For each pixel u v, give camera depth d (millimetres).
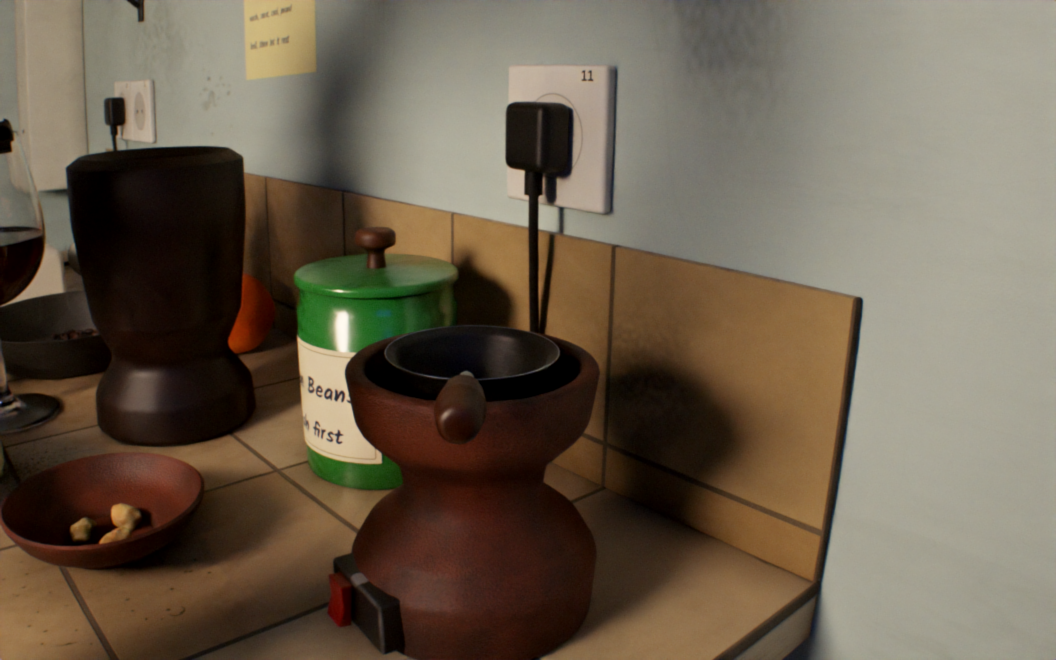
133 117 1077
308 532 456
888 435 379
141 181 501
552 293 522
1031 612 336
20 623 352
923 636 379
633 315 476
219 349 584
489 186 560
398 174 636
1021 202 316
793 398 407
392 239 510
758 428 426
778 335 408
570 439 347
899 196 356
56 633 349
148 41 1020
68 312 793
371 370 376
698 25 418
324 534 455
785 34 383
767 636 389
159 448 551
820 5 366
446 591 342
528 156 478
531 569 351
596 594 408
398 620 347
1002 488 341
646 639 373
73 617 362
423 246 615
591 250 492
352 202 679
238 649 353
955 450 355
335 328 481
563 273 512
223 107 862
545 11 494
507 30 522
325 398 497
